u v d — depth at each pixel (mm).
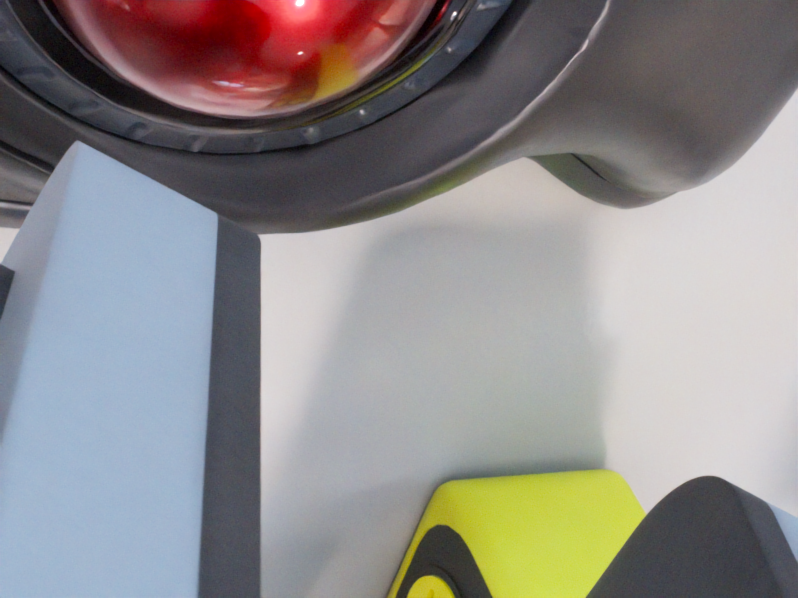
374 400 277
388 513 296
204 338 54
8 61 191
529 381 290
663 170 234
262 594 296
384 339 270
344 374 271
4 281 60
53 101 195
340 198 205
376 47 171
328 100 178
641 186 257
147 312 53
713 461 324
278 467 278
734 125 234
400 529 300
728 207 283
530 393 292
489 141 202
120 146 200
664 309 292
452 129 202
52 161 202
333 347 267
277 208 205
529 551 285
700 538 68
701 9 205
